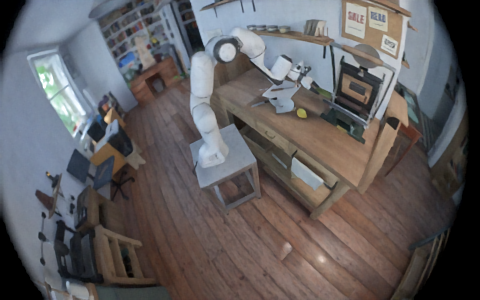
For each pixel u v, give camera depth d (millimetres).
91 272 433
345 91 641
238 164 895
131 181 1866
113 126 1622
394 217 672
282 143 904
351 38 558
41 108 749
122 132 1769
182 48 3343
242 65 1397
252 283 838
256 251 1027
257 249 1037
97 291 264
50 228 396
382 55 438
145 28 2891
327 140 686
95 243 674
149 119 2916
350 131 645
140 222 1401
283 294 704
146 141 2428
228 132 1099
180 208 1457
